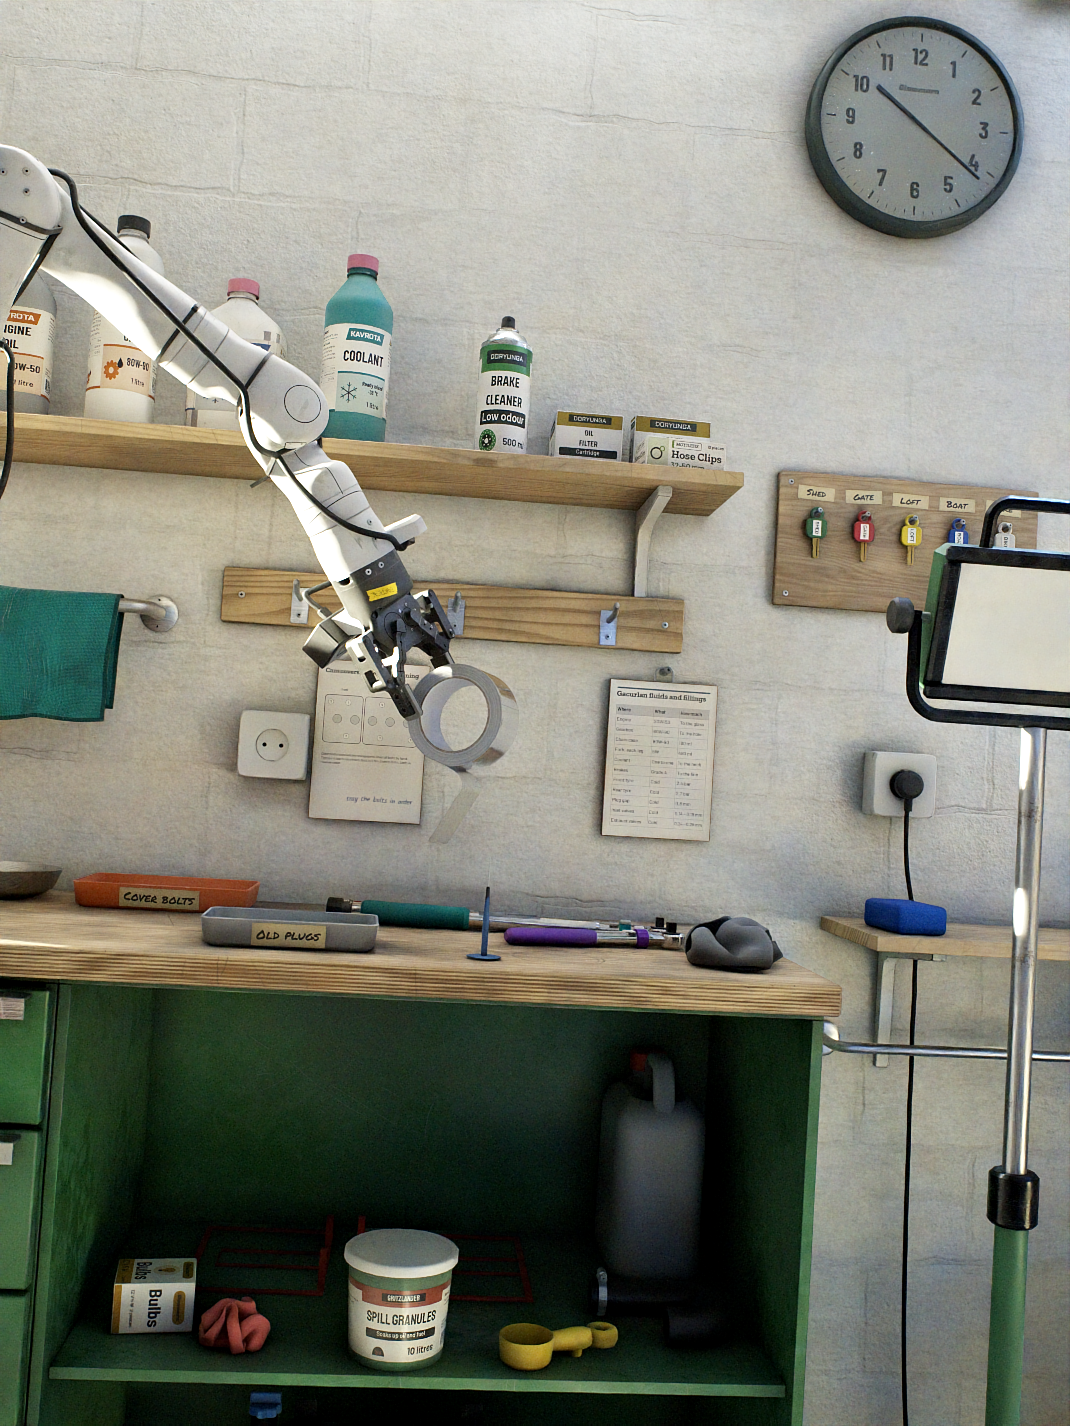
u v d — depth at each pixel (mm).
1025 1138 1150
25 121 1740
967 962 1798
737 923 1362
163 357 1280
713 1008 1263
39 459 1696
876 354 1825
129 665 1721
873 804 1751
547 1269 1598
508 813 1754
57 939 1255
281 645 1738
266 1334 1332
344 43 1781
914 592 1799
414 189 1780
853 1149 1773
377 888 1735
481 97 1794
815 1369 1756
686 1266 1566
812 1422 1752
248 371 1295
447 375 1773
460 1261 1607
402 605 1407
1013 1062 1156
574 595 1756
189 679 1726
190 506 1736
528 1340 1366
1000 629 1157
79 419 1542
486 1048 1730
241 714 1730
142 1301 1348
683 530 1791
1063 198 1859
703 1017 1756
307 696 1738
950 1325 1774
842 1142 1772
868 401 1821
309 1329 1385
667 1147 1567
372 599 1362
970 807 1808
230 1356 1310
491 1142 1725
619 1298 1459
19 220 1174
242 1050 1703
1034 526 1818
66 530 1721
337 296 1631
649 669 1779
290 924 1281
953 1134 1786
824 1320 1760
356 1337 1314
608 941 1456
